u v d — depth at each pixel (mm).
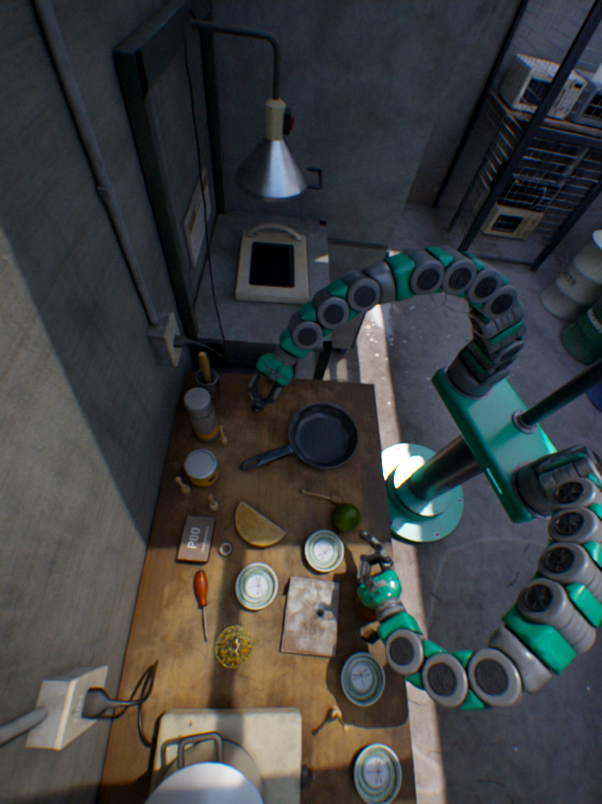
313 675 706
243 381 1070
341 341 2187
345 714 676
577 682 1463
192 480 854
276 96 791
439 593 1606
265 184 896
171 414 943
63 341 431
